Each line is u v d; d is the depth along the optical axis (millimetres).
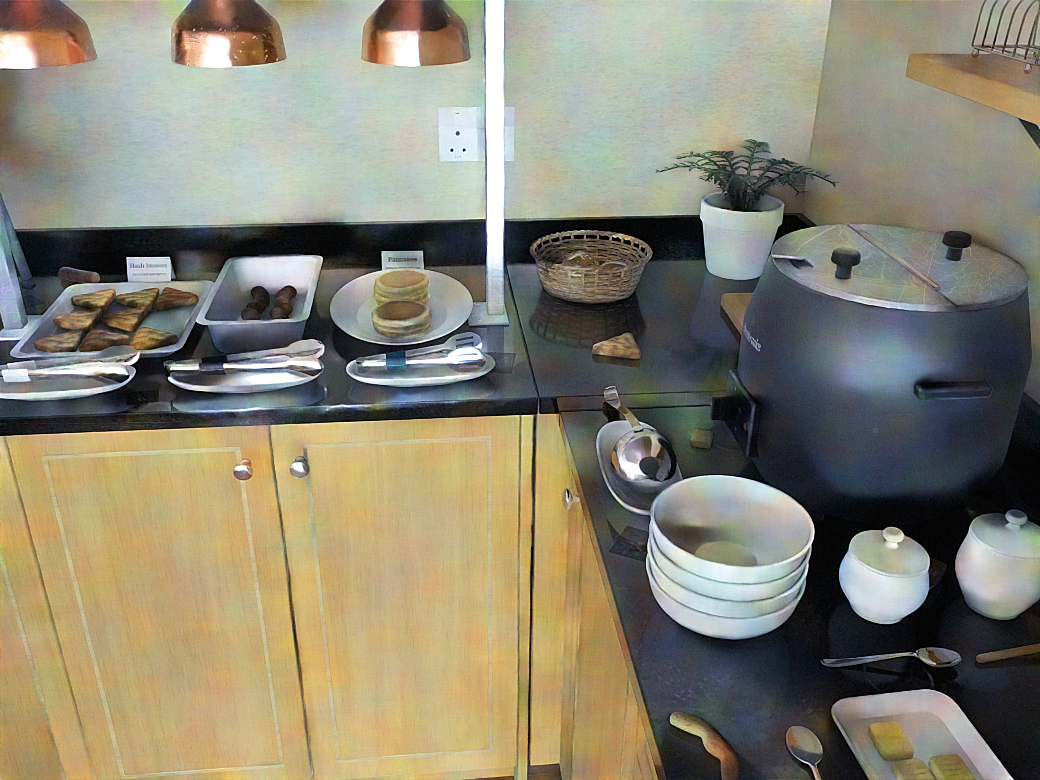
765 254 1896
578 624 1497
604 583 1090
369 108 1963
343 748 1766
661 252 2055
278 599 1603
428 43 1446
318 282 1875
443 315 1714
